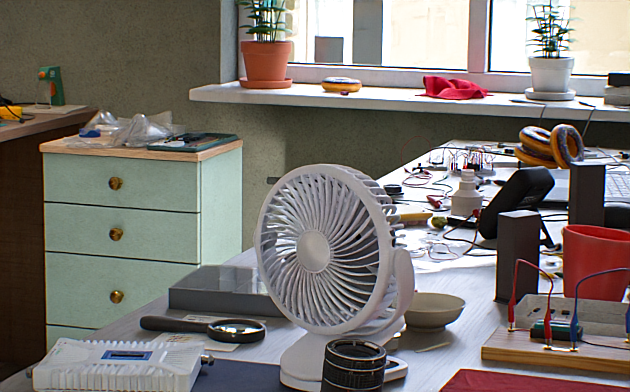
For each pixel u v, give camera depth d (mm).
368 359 1447
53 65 4152
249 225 4041
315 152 3946
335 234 1560
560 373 1680
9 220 4211
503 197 2360
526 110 3595
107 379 1569
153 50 4048
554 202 2710
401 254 1525
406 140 3860
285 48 3900
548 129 3737
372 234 1616
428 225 2538
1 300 4263
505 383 1628
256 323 1832
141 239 3636
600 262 1943
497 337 1768
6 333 4275
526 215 1980
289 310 1615
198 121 4039
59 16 4122
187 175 3568
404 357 1736
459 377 1648
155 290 3646
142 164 3602
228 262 2230
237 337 1778
